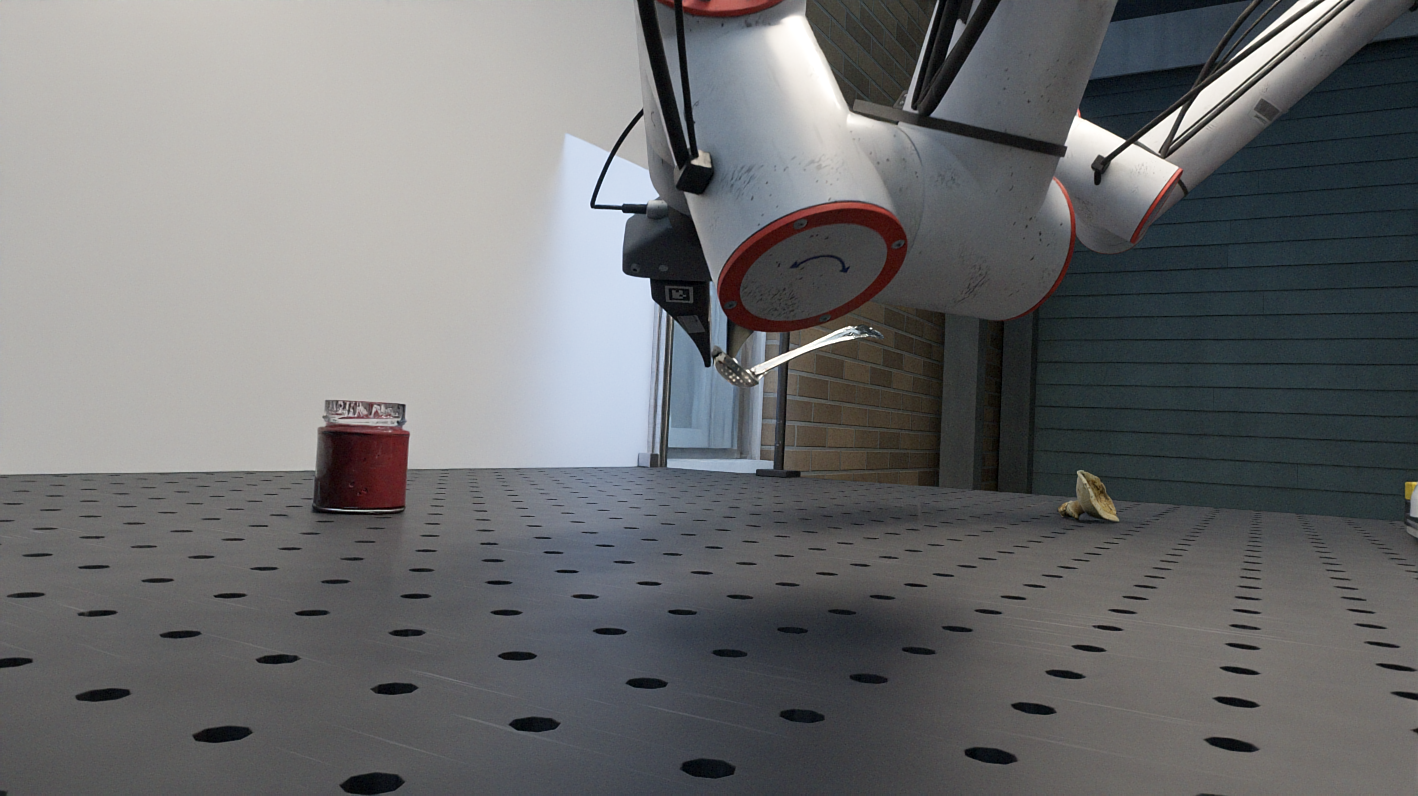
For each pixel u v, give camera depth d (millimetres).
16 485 812
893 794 204
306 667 282
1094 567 615
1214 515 1208
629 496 1037
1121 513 1158
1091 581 549
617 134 1747
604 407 1733
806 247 370
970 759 229
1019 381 4176
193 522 617
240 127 1109
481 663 297
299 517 676
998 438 4514
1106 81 4380
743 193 368
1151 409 4206
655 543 627
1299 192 3972
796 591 463
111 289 990
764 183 365
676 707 260
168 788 188
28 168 921
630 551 580
